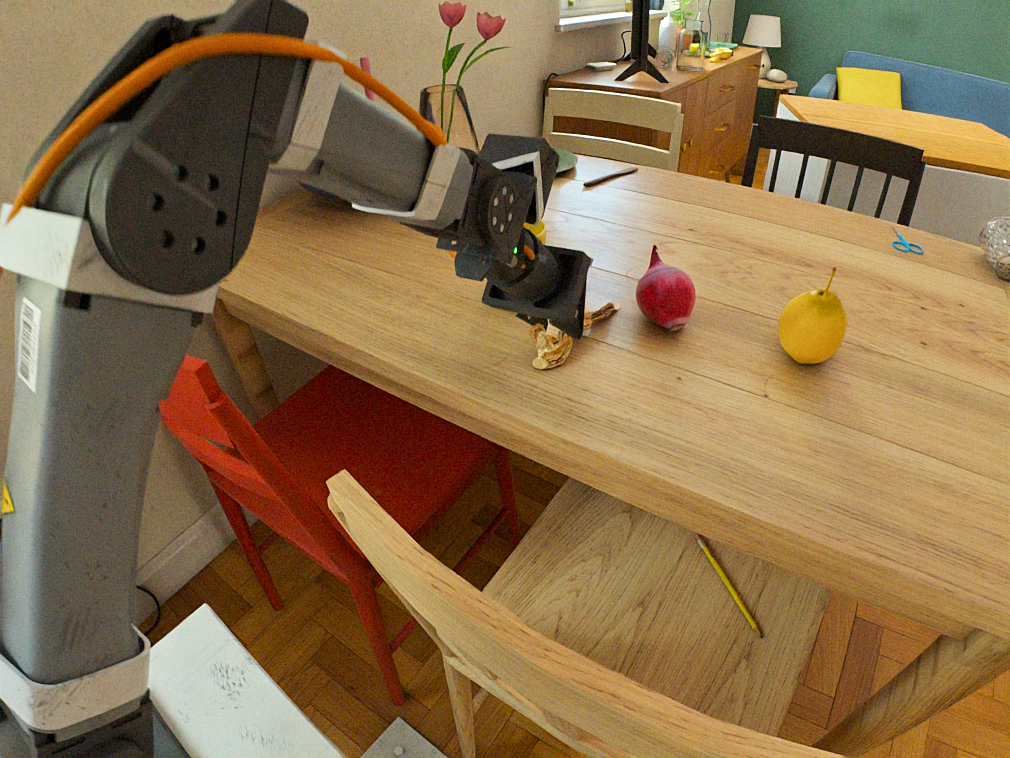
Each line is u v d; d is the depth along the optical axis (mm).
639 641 643
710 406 552
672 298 620
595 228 895
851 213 944
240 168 186
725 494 464
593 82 1705
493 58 1548
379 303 735
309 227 959
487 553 1261
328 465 895
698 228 889
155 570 1104
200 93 161
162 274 169
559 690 267
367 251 864
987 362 586
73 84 694
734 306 698
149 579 1094
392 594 1179
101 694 184
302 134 222
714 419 537
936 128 1417
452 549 1272
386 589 1189
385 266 819
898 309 684
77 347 159
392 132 280
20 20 588
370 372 775
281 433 957
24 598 167
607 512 803
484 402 571
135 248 158
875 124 1397
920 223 1260
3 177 655
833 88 2940
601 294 730
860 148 1053
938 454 479
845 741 629
